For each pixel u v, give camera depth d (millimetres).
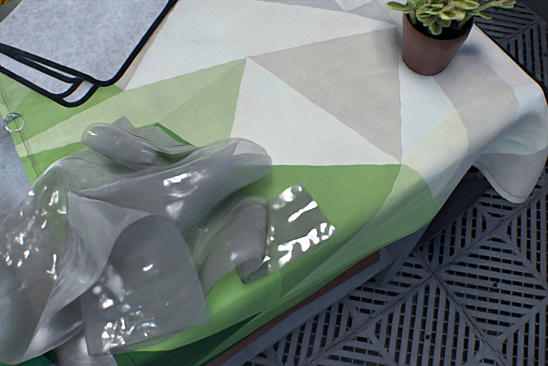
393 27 523
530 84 485
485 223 1203
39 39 521
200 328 404
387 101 483
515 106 474
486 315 1094
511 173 578
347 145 464
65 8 540
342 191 442
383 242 556
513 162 567
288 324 906
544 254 1148
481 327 1083
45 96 495
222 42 520
